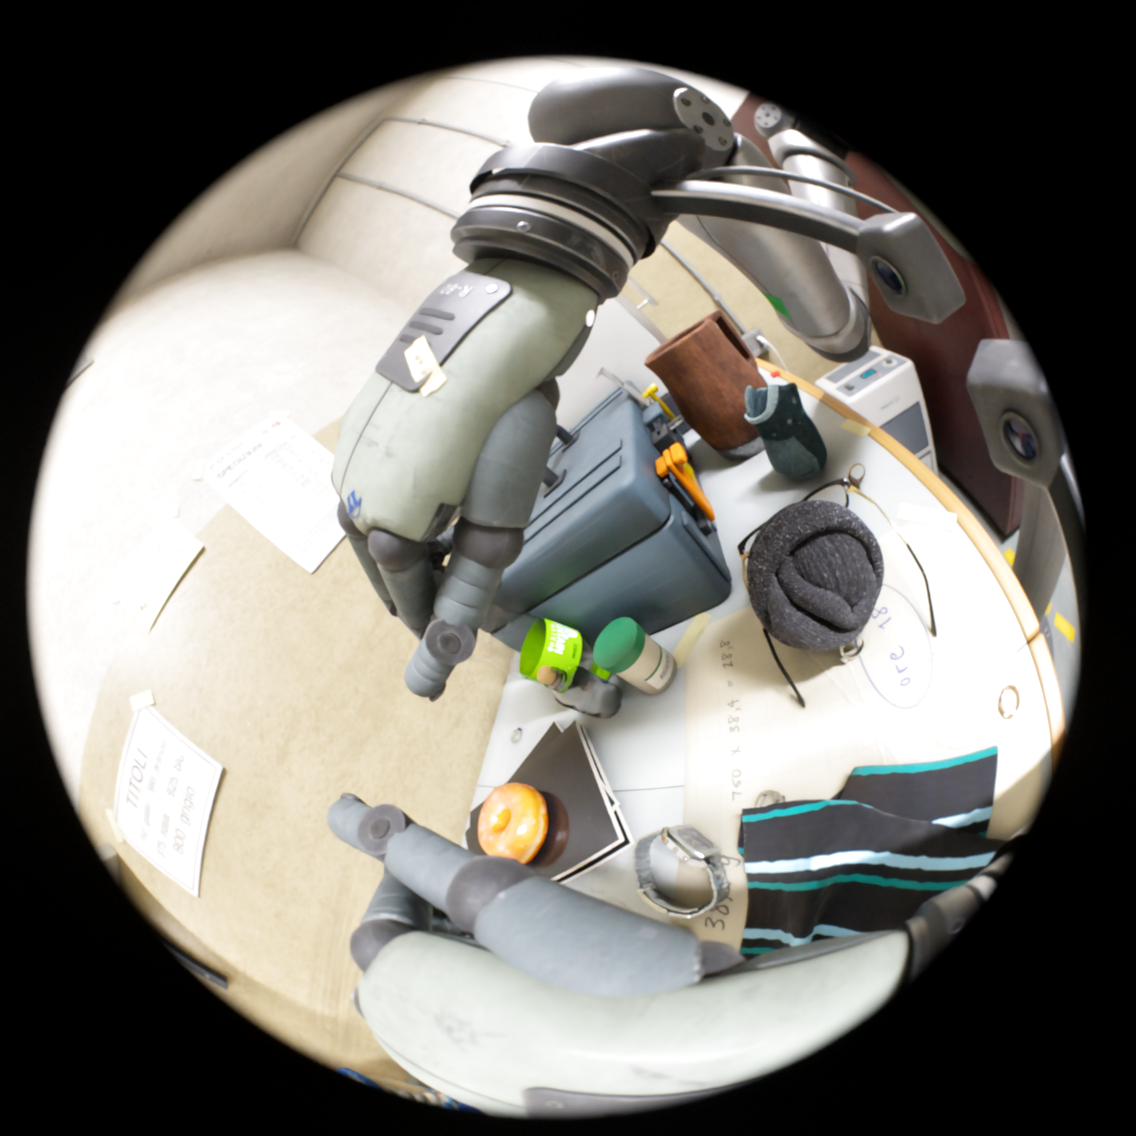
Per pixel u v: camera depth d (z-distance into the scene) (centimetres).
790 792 14.6
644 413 35.1
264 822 20.5
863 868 7.0
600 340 45.1
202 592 25.4
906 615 13.5
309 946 13.3
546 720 39.1
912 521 15.0
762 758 17.7
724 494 37.1
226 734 22.1
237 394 34.4
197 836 12.1
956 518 11.0
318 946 14.1
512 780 34.2
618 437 29.5
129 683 12.6
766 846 12.6
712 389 30.8
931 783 6.8
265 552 34.3
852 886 6.8
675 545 25.0
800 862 9.9
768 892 10.5
